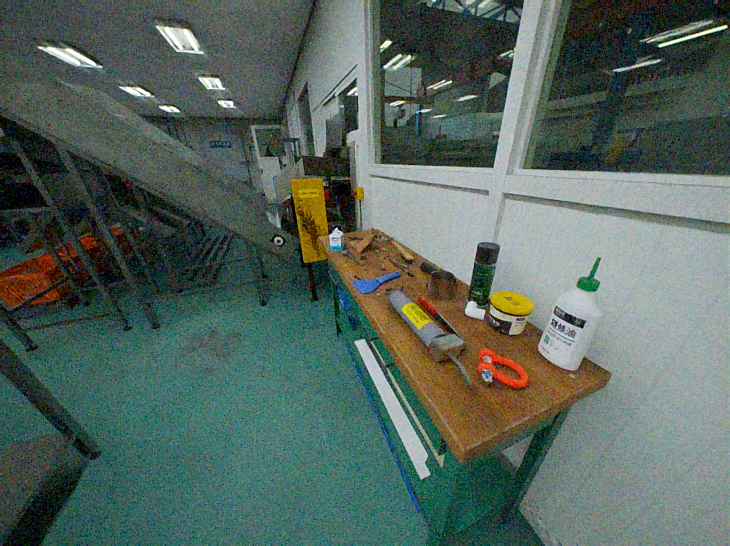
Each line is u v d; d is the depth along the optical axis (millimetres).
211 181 1762
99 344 1864
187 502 980
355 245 1299
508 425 443
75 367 1658
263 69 3761
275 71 3863
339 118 1994
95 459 1134
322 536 880
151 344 1846
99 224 1630
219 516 939
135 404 1388
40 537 900
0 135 1333
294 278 2795
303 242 1980
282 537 881
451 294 840
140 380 1541
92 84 4188
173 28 2477
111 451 1164
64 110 1380
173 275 2496
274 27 2580
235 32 2654
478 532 877
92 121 1435
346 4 1592
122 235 3346
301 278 2789
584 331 499
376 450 1133
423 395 515
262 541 873
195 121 7607
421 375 549
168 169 1648
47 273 2202
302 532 891
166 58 3252
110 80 4021
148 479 1056
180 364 1653
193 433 1229
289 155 7248
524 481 758
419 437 991
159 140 2072
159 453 1149
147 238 4028
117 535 899
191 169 1693
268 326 2002
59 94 1350
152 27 2503
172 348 1799
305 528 901
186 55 3181
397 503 958
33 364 1695
